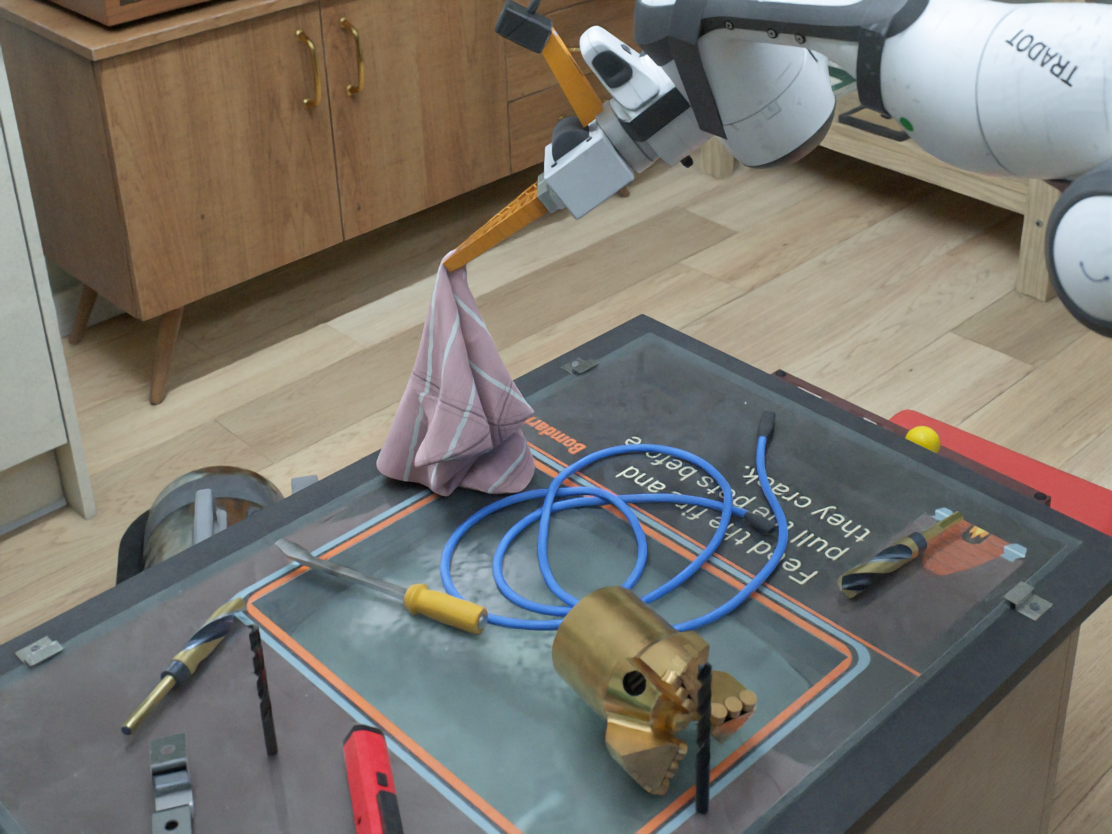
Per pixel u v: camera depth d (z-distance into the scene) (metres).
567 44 3.084
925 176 3.107
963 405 2.656
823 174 3.548
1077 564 1.281
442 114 2.899
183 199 2.540
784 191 3.466
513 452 1.375
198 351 2.861
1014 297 3.003
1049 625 1.214
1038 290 2.983
